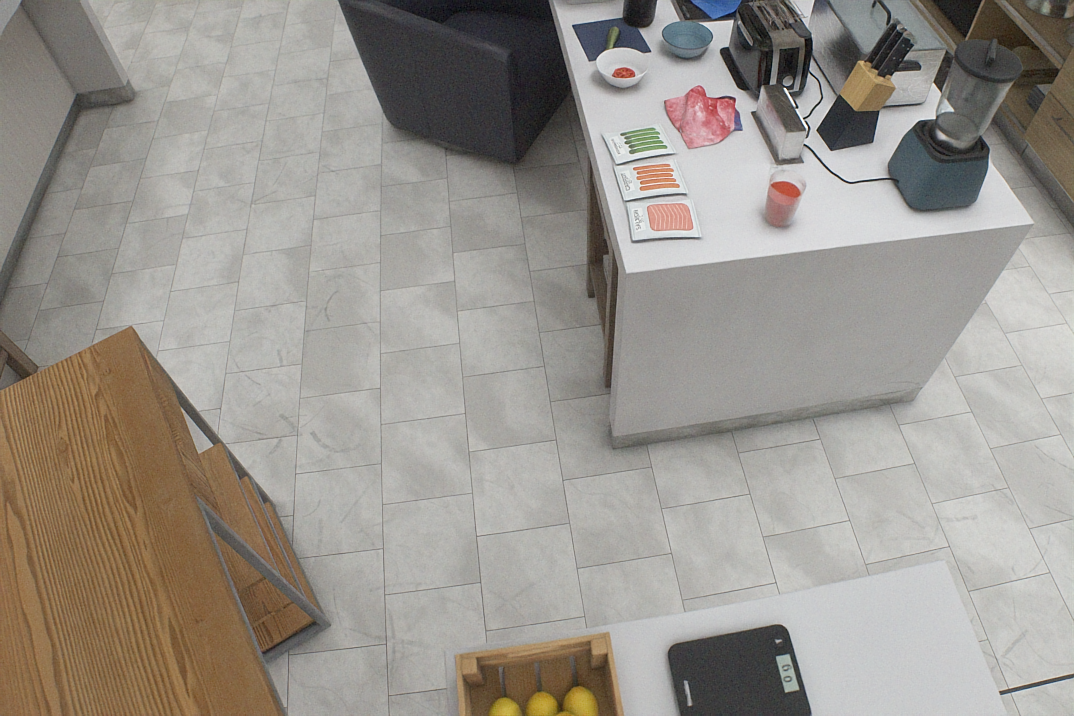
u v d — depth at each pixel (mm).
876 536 2279
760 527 2313
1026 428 2487
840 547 2262
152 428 1449
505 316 2831
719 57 2265
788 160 1970
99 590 1249
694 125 2034
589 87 2179
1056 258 2956
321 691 2036
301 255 3041
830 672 1211
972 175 1768
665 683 1212
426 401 2615
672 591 2200
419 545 2302
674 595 2193
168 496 1359
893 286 1962
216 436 1979
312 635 2123
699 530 2314
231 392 2649
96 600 1238
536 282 2926
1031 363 2648
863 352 2224
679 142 2024
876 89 1852
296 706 2011
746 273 1818
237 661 1179
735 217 1851
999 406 2543
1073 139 2909
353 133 3501
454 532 2327
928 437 2481
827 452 2461
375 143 3451
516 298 2881
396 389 2647
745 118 2084
